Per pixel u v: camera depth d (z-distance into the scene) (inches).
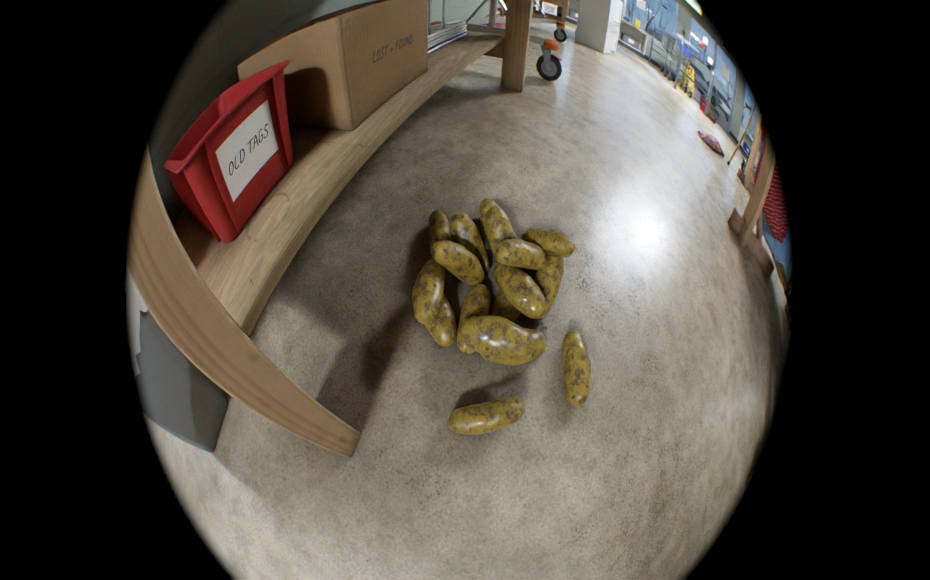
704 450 11.37
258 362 5.56
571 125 31.74
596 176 25.98
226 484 9.64
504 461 13.18
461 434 13.94
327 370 15.30
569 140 29.39
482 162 25.63
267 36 14.21
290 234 10.11
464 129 28.92
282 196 11.42
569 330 17.13
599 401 14.69
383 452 13.19
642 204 24.49
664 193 26.41
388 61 14.41
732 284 19.81
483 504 11.96
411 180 24.00
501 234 17.35
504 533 11.04
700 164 35.57
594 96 40.35
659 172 28.98
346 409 14.23
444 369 15.78
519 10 26.44
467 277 16.88
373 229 20.98
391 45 13.87
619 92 46.12
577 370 14.40
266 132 9.59
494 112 31.64
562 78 43.36
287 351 15.64
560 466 12.87
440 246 15.40
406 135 28.15
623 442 13.19
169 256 2.29
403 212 21.93
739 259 22.43
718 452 10.69
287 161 11.91
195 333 3.27
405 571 9.62
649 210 24.13
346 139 13.75
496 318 14.48
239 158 8.46
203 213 7.85
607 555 9.32
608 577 8.28
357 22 10.13
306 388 14.57
